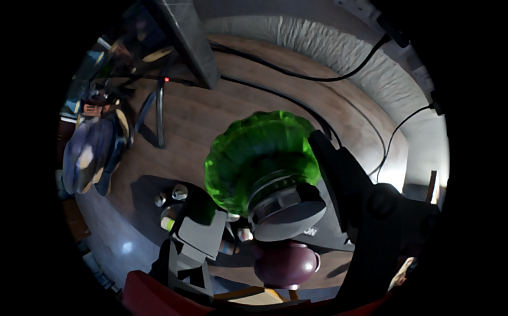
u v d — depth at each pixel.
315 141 0.051
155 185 0.196
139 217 0.197
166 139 0.196
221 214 0.090
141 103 0.196
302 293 0.742
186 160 0.196
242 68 0.195
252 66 0.195
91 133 0.102
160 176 0.196
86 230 0.669
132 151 0.197
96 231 0.762
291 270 0.115
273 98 0.195
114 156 0.159
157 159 0.196
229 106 0.195
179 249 0.054
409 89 0.087
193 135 0.196
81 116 0.176
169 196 0.184
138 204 0.197
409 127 0.161
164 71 0.103
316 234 0.155
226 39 0.195
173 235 0.054
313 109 0.189
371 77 0.151
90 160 0.106
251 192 0.064
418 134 0.141
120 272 0.760
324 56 0.180
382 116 0.193
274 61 0.195
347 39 0.110
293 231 0.055
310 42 0.162
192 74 0.102
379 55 0.091
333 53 0.160
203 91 0.196
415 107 0.100
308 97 0.194
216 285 0.747
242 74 0.195
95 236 0.763
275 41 0.195
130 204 0.197
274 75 0.195
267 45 0.195
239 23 0.164
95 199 0.758
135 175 0.197
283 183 0.056
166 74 0.111
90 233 0.737
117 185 0.197
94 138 0.108
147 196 0.196
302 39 0.163
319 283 0.194
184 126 0.196
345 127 0.194
